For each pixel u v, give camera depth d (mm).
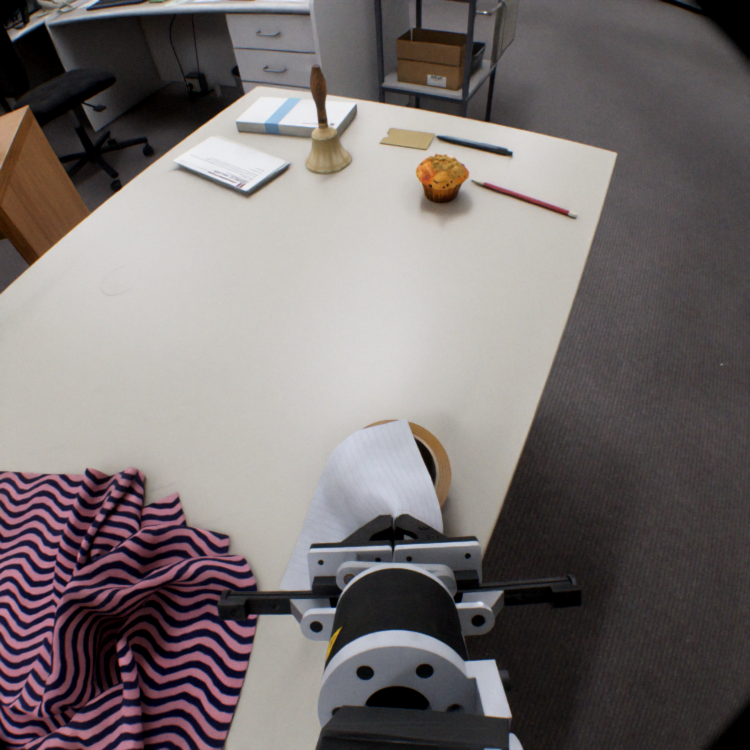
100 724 300
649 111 2244
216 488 444
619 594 998
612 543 1065
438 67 1772
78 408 511
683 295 1489
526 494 1155
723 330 1394
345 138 800
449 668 138
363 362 516
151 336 565
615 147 2038
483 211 652
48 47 2536
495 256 597
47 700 295
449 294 565
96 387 526
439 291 569
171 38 2499
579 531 1090
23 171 992
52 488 450
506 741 99
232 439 473
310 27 1505
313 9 1431
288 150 792
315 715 330
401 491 312
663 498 1113
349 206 682
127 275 636
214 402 501
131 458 469
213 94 2649
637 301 1488
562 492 1149
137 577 368
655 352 1367
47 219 1072
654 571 1017
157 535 387
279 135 828
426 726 109
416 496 316
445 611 168
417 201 677
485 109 2306
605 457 1191
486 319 537
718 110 2266
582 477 1167
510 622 991
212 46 2428
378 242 630
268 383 510
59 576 385
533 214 641
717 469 1139
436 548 213
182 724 329
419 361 511
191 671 352
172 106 2663
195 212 708
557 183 681
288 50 1619
